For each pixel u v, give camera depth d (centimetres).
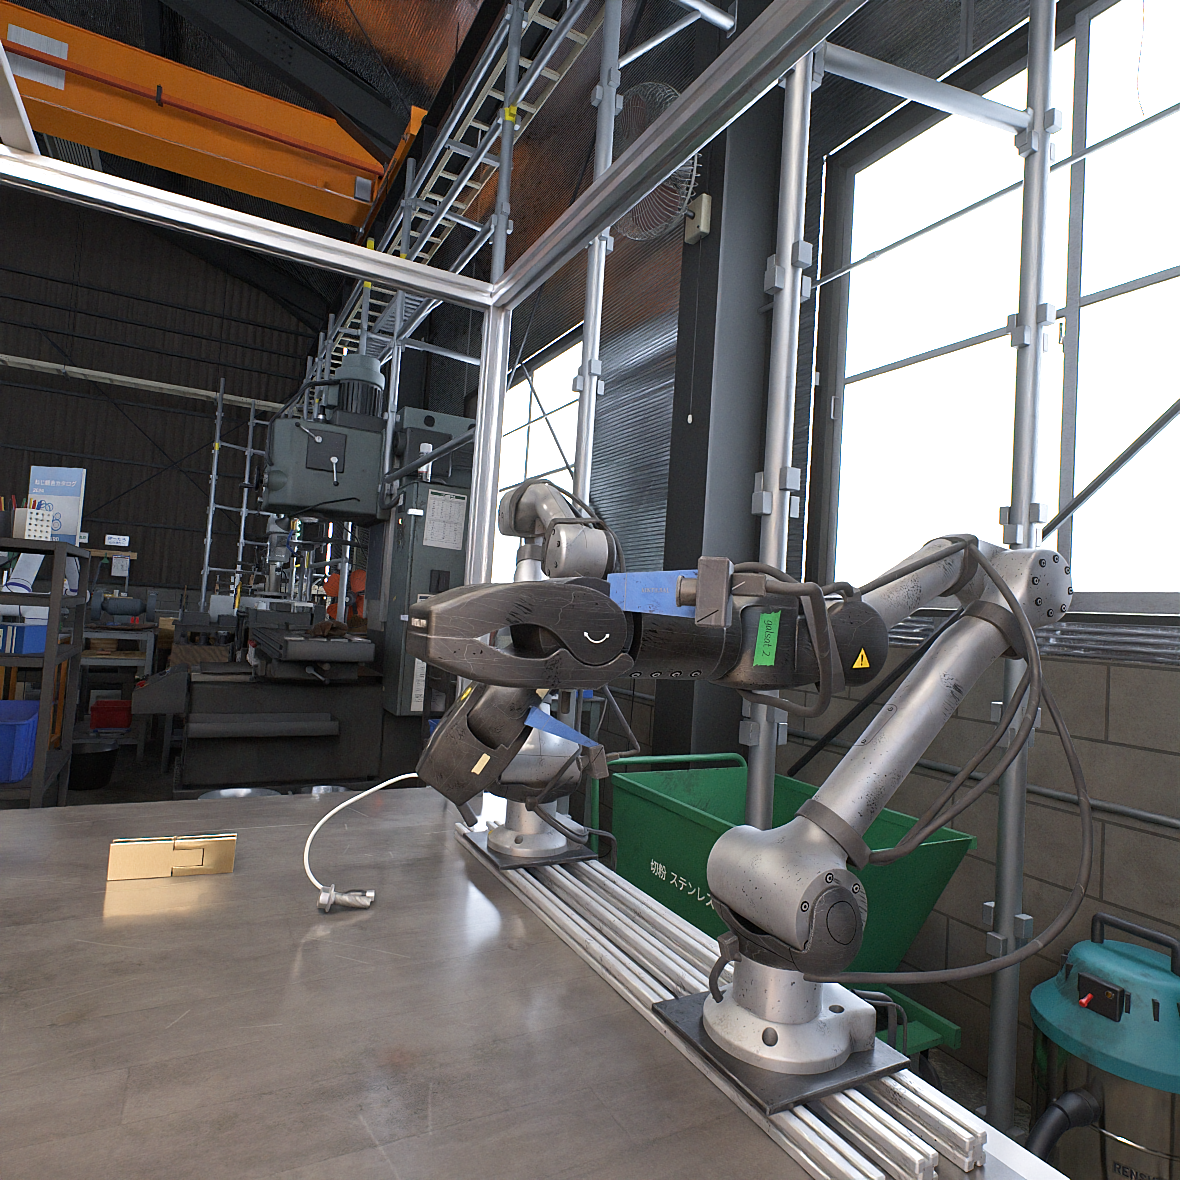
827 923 49.6
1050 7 162.4
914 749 58.6
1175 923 171.0
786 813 243.5
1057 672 198.5
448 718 80.9
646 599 44.3
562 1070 52.8
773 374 140.5
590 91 489.6
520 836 92.0
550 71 399.4
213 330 1250.5
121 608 669.7
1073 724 193.9
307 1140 44.4
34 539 242.5
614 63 217.0
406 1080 50.6
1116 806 181.6
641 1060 54.6
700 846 192.5
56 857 87.0
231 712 395.3
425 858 94.9
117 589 1171.4
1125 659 184.4
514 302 132.3
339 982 62.9
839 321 290.3
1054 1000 151.2
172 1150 42.9
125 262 1190.7
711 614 37.5
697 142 84.8
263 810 111.2
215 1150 43.1
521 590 42.9
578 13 243.8
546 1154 44.6
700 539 281.1
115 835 95.9
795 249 139.1
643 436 395.5
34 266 1132.3
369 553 483.1
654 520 379.3
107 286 1177.1
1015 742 51.3
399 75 753.3
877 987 203.4
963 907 216.5
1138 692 181.4
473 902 81.8
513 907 81.2
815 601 38.1
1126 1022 139.5
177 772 412.3
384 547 468.4
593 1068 53.3
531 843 91.0
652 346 394.7
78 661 299.1
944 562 61.0
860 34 280.3
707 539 296.0
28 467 1128.4
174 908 75.3
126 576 1173.0
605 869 96.1
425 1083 50.4
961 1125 46.9
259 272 1258.4
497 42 314.8
